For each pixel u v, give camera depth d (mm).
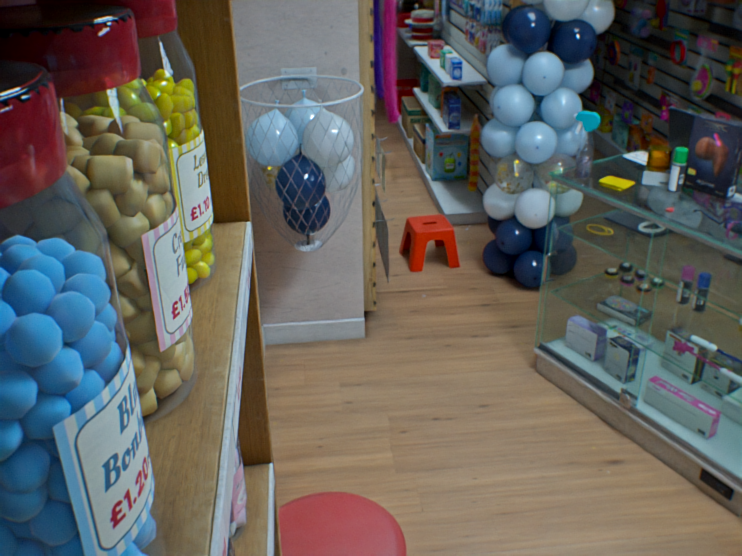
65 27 350
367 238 3330
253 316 776
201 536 371
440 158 5035
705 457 2500
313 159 2683
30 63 271
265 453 857
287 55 2880
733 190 2540
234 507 740
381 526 1573
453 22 5338
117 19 372
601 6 3414
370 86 3026
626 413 2767
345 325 3427
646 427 2695
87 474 277
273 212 3162
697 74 4266
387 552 1511
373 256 3368
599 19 3431
